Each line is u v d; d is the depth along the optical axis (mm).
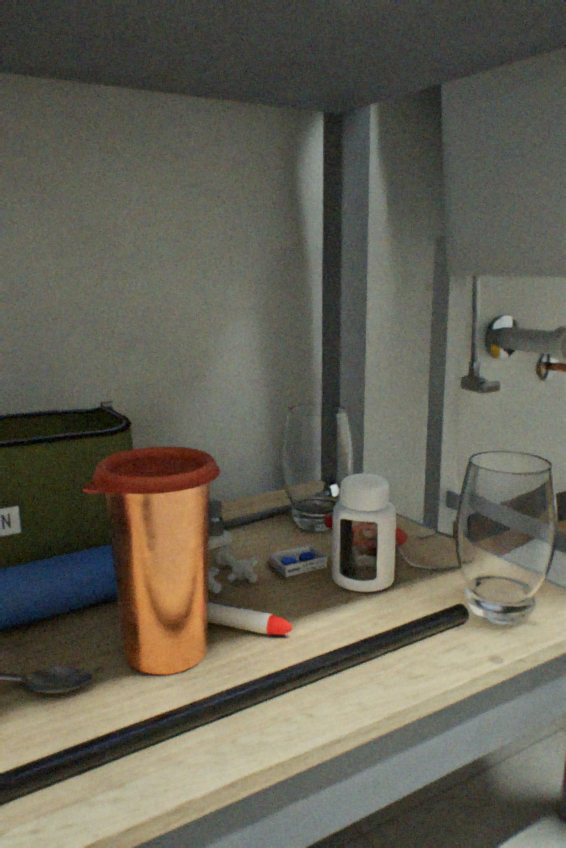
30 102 764
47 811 405
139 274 864
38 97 767
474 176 869
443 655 560
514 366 1255
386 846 684
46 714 492
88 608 642
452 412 1002
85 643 583
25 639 590
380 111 1002
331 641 583
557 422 1351
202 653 553
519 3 496
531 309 1250
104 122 808
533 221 809
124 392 883
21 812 404
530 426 1311
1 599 577
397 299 1085
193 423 942
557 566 1156
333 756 469
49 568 605
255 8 501
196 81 702
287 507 873
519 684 578
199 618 541
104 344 858
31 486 649
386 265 1061
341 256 901
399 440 1144
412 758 525
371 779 505
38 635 596
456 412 1007
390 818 718
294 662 553
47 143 780
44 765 421
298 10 506
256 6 497
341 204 886
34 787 417
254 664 550
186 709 471
